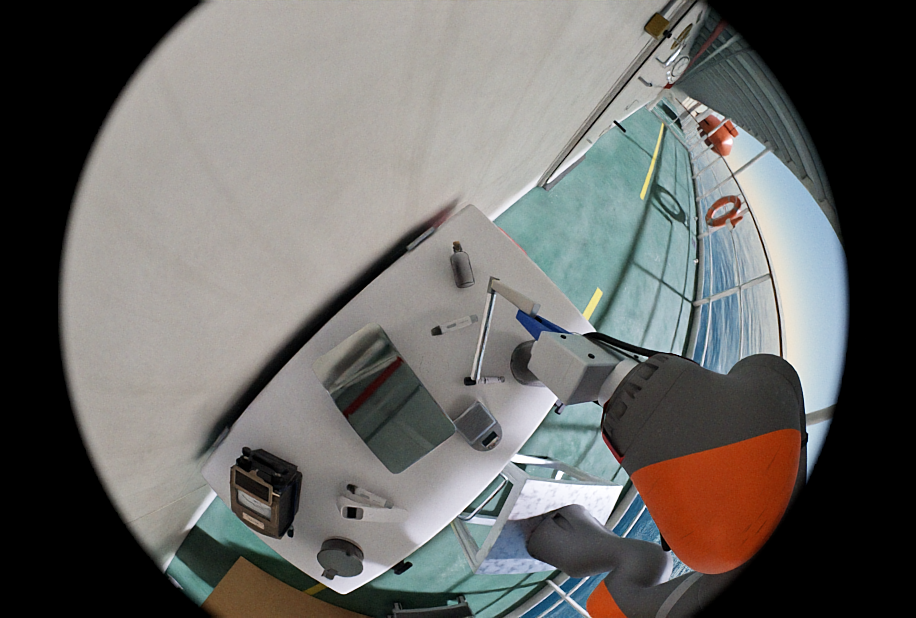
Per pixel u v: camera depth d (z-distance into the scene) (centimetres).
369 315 47.5
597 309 136.3
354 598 58.2
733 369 10.2
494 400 48.8
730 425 6.2
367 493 36.3
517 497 53.0
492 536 50.1
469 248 56.3
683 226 212.1
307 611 34.6
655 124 352.2
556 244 140.7
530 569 45.3
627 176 195.5
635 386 14.1
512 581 79.9
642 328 143.7
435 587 72.3
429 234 54.6
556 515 51.6
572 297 133.5
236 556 44.5
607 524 98.8
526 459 91.1
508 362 51.5
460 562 81.1
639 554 22.6
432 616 55.0
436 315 50.6
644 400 12.7
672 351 148.8
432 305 51.0
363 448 40.6
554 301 58.1
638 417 12.5
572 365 17.8
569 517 48.4
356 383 39.2
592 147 191.8
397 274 50.9
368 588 64.0
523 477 56.3
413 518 38.3
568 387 17.7
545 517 52.0
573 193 159.1
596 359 18.0
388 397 39.8
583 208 157.3
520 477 57.4
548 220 144.4
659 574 13.2
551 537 44.5
